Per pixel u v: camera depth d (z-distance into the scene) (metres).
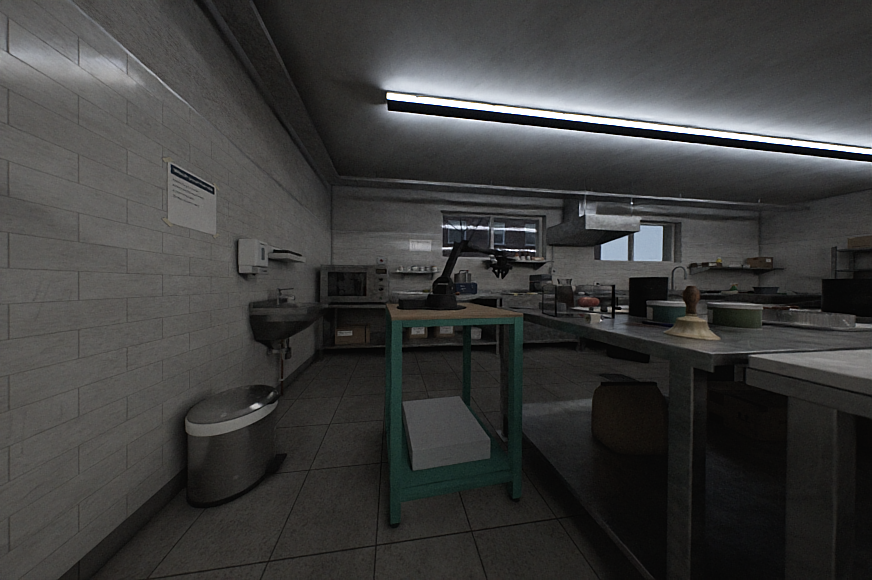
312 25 1.067
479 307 0.974
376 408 1.353
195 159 0.862
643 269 3.376
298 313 1.222
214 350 0.961
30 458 0.473
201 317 0.894
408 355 2.366
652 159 2.189
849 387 0.286
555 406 1.123
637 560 0.496
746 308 0.587
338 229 2.789
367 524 0.699
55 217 0.506
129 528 0.653
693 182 2.673
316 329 2.255
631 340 0.500
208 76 0.927
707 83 1.364
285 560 0.607
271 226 1.405
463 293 2.534
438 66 1.265
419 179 2.626
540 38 1.119
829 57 1.206
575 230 2.681
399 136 1.865
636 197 2.820
